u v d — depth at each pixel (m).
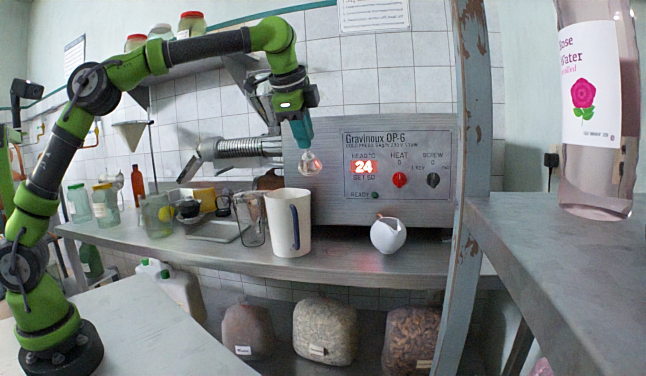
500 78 0.952
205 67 1.192
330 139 0.741
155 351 0.425
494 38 0.921
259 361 0.979
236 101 1.276
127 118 1.493
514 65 0.835
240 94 1.263
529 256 0.144
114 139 1.561
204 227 0.906
